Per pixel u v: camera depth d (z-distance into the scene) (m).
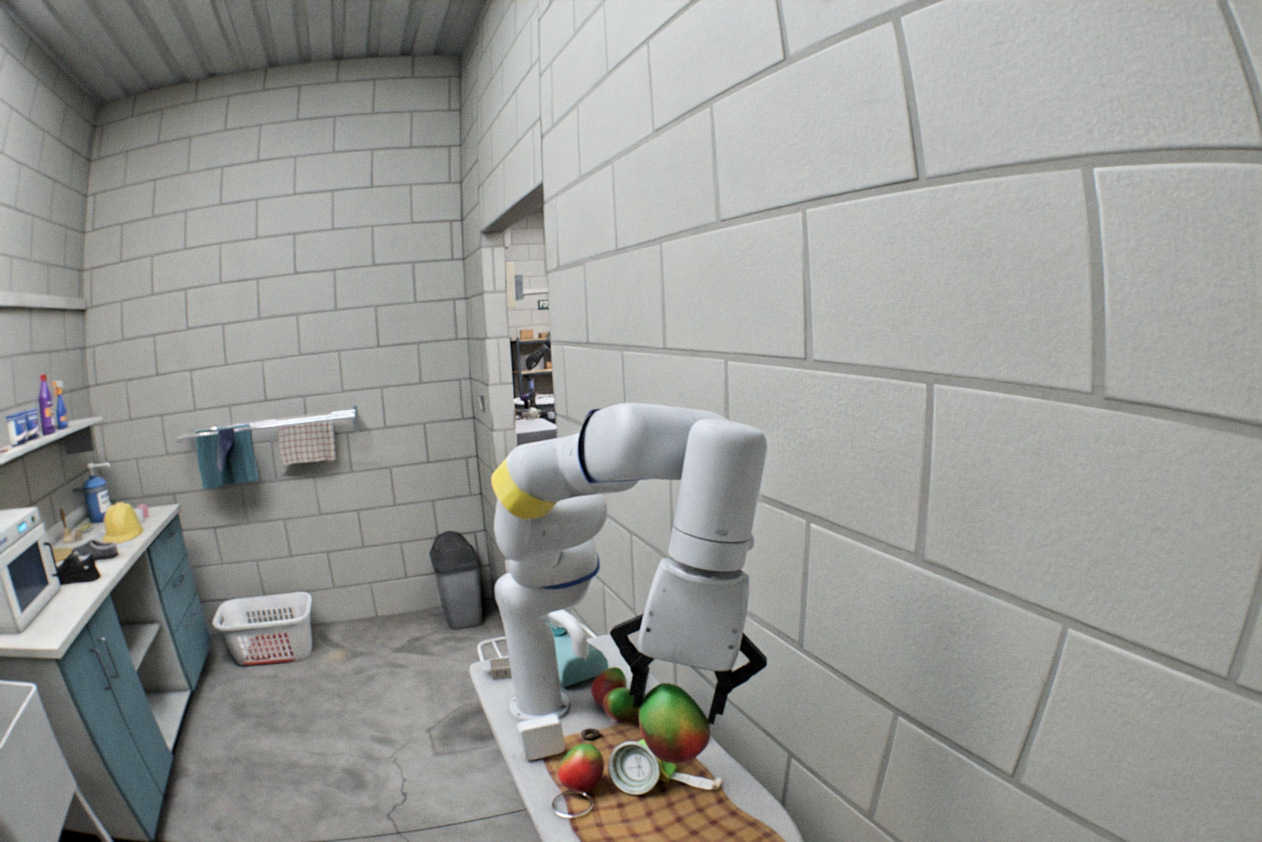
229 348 2.944
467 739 2.346
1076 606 0.485
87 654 1.343
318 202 3.027
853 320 0.770
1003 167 0.515
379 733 2.343
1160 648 0.381
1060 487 0.506
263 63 2.663
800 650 0.947
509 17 2.153
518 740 1.101
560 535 0.903
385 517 3.431
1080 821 0.431
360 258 3.176
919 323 0.666
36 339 1.924
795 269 0.864
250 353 2.999
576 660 1.285
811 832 0.921
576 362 1.791
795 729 0.966
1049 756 0.493
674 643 0.594
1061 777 0.471
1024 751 0.531
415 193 3.236
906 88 0.608
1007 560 0.573
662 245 1.230
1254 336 0.282
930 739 0.676
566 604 1.171
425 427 3.459
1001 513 0.580
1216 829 0.242
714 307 1.081
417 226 3.273
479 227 2.926
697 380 1.169
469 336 3.439
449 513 3.579
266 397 3.071
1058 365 0.498
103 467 2.676
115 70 1.999
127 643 1.957
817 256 0.816
